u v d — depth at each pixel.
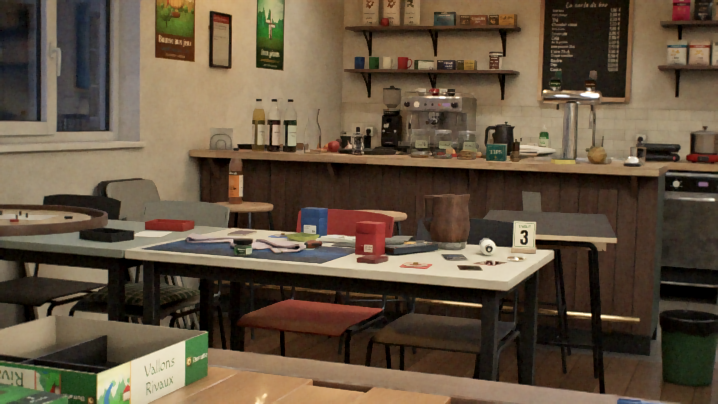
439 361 4.862
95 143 4.938
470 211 5.370
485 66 7.549
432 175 5.430
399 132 7.628
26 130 4.650
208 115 6.010
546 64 7.370
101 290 3.810
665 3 7.066
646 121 7.159
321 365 1.657
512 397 1.495
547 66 7.368
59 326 1.672
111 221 3.888
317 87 7.510
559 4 7.307
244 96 6.427
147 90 5.385
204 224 4.074
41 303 3.784
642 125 7.171
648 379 4.620
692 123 7.050
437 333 3.407
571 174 5.168
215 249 3.156
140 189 5.191
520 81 7.464
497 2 7.484
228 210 4.027
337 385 1.564
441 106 7.194
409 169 5.474
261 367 1.635
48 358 1.501
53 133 4.832
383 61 7.639
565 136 5.229
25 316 4.554
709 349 4.509
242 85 6.394
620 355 5.079
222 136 5.854
